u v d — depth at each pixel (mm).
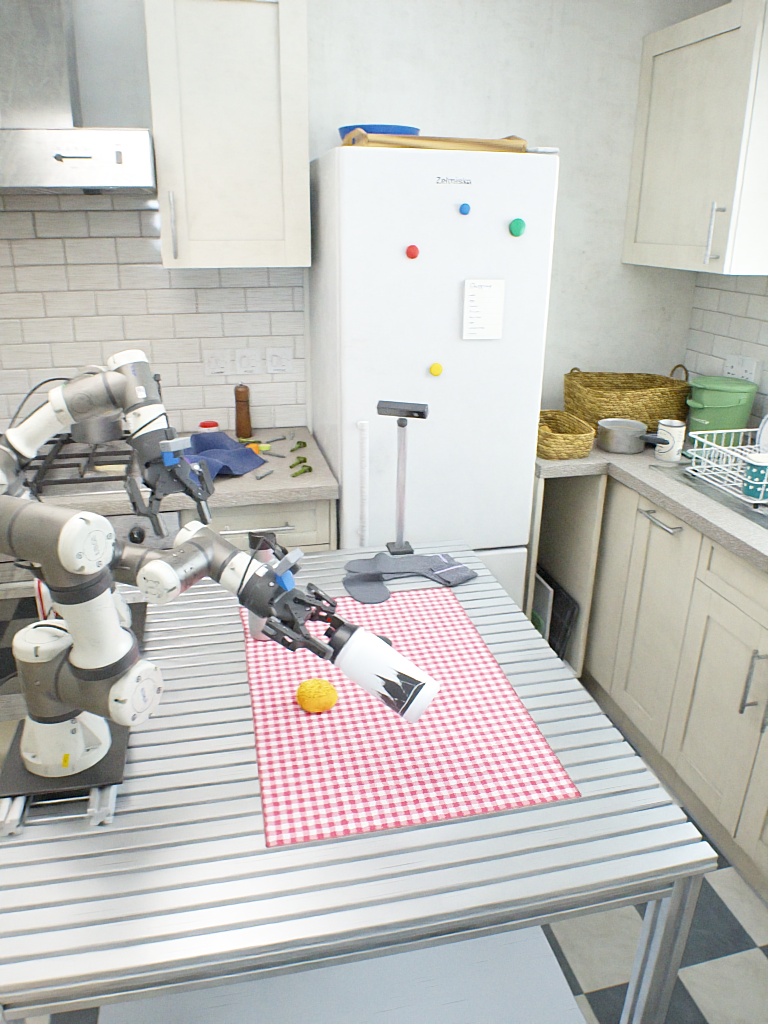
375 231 1752
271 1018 1290
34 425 1257
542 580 2451
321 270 2063
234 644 1480
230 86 1837
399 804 1072
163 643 1479
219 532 1989
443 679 1370
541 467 2142
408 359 1882
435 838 1012
